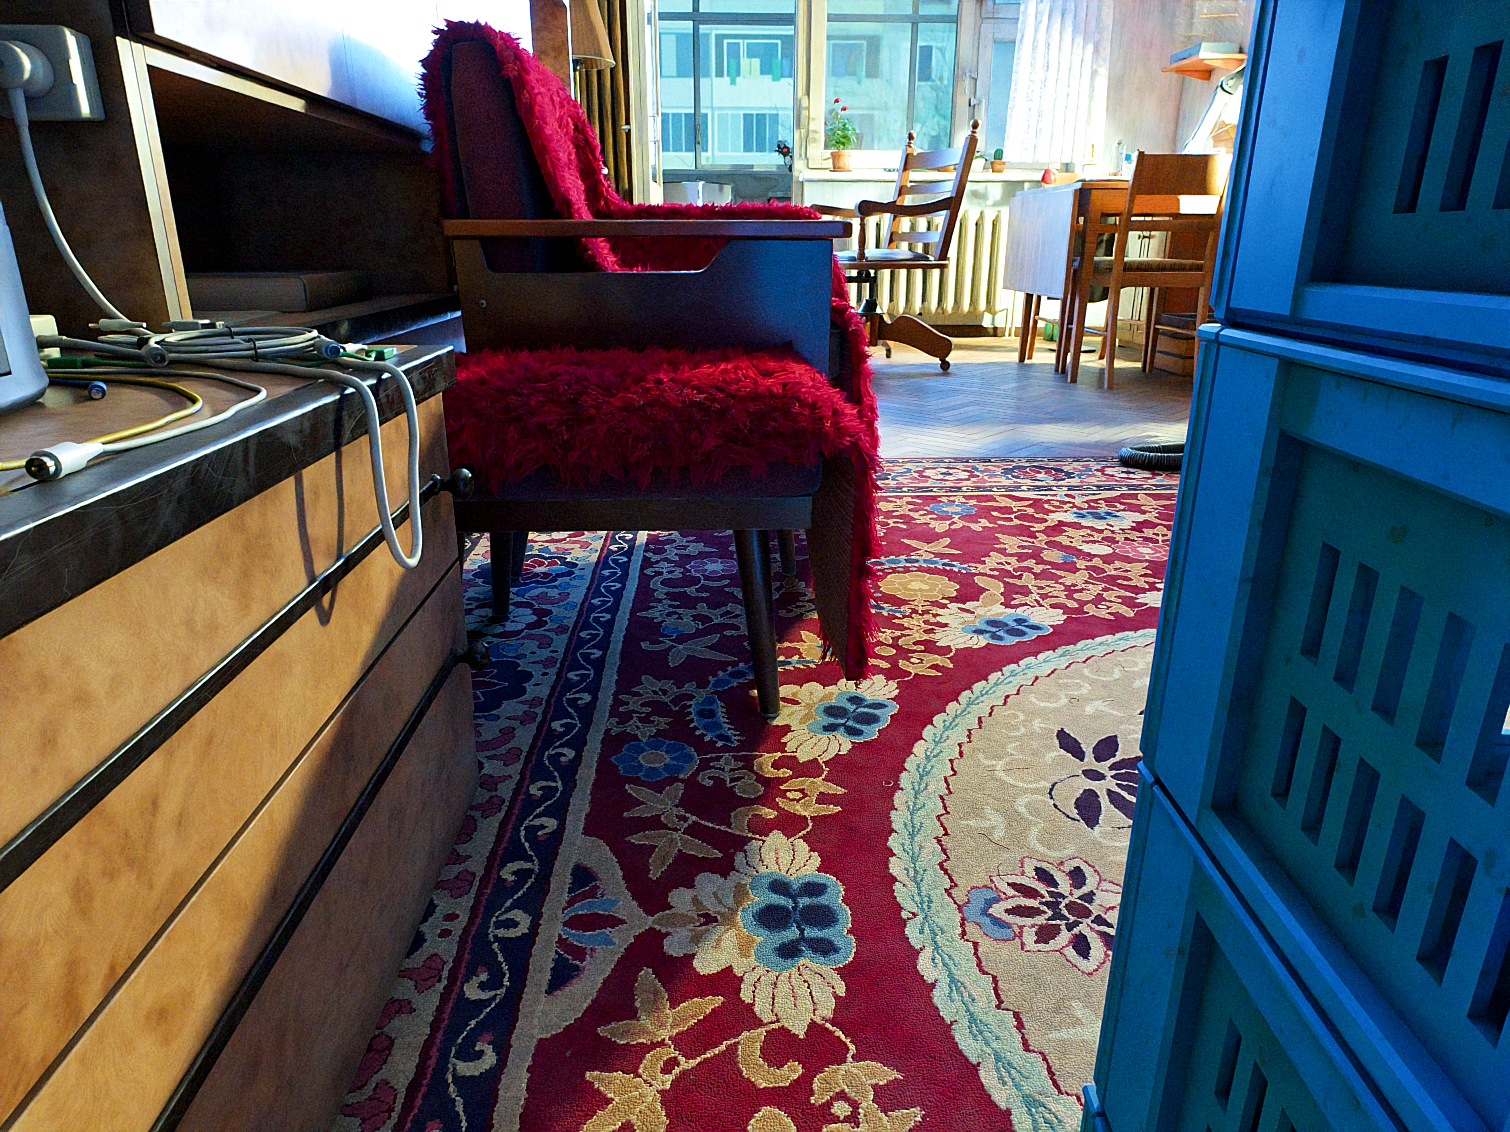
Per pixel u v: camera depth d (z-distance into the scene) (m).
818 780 0.989
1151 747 0.270
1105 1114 0.312
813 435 0.948
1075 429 2.859
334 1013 0.607
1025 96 4.999
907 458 2.449
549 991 0.711
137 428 0.453
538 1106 0.617
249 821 0.499
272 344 0.674
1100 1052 0.312
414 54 1.423
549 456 0.944
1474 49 0.158
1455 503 0.160
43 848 0.337
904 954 0.748
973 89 5.287
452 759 0.884
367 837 0.659
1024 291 4.079
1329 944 0.191
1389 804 0.176
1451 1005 0.160
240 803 0.484
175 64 0.821
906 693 1.179
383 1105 0.617
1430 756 0.166
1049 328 5.360
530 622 1.397
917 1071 0.643
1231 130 4.144
